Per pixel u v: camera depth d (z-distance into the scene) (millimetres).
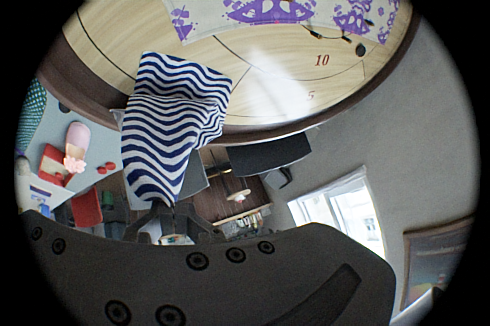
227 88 173
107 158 199
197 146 254
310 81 215
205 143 264
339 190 808
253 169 552
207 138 259
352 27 86
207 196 2069
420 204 194
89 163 169
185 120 122
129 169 59
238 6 68
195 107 138
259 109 256
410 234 213
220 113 220
